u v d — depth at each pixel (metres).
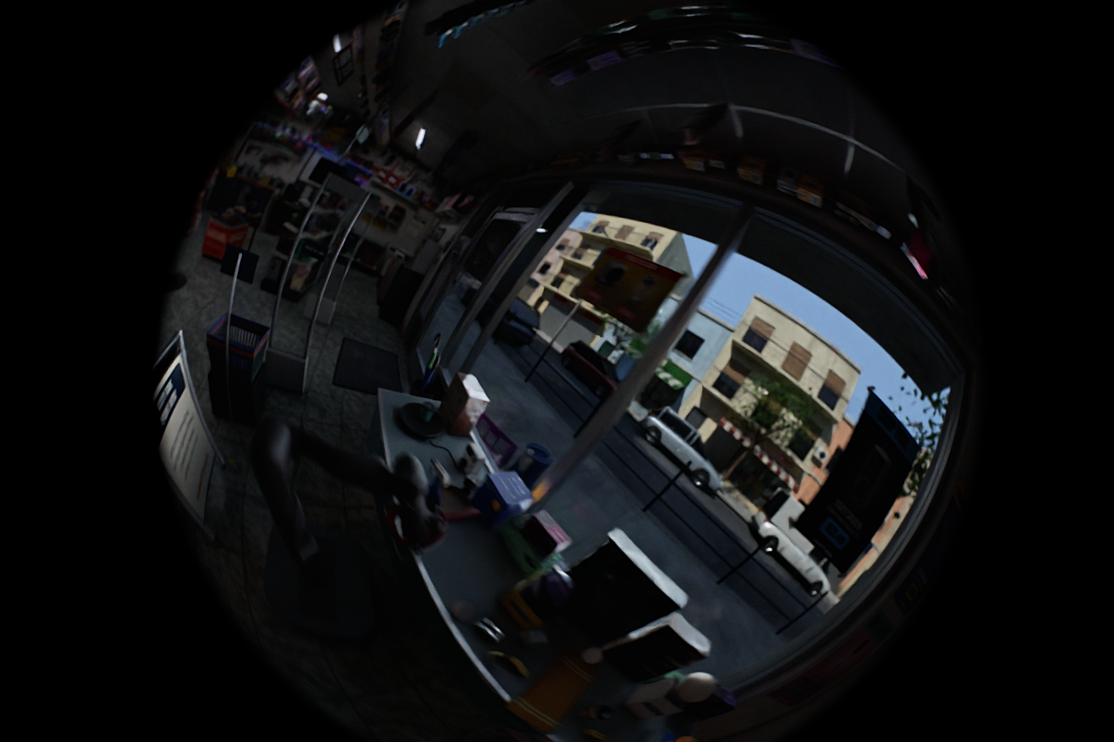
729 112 0.473
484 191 2.625
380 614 0.495
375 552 0.762
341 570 0.420
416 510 0.417
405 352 2.694
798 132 0.298
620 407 0.978
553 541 0.787
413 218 4.013
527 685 0.323
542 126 1.319
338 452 0.292
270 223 1.356
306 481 0.704
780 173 0.534
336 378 1.444
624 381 0.980
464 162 2.664
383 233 3.750
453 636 0.400
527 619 0.539
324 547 0.428
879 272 0.344
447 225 3.272
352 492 0.930
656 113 0.752
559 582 0.578
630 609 0.577
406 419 1.068
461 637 0.402
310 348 1.362
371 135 1.647
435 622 0.479
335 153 1.589
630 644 0.510
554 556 0.828
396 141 2.279
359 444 1.230
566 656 0.486
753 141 0.550
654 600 0.550
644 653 0.468
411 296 3.037
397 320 3.085
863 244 0.365
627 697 0.337
